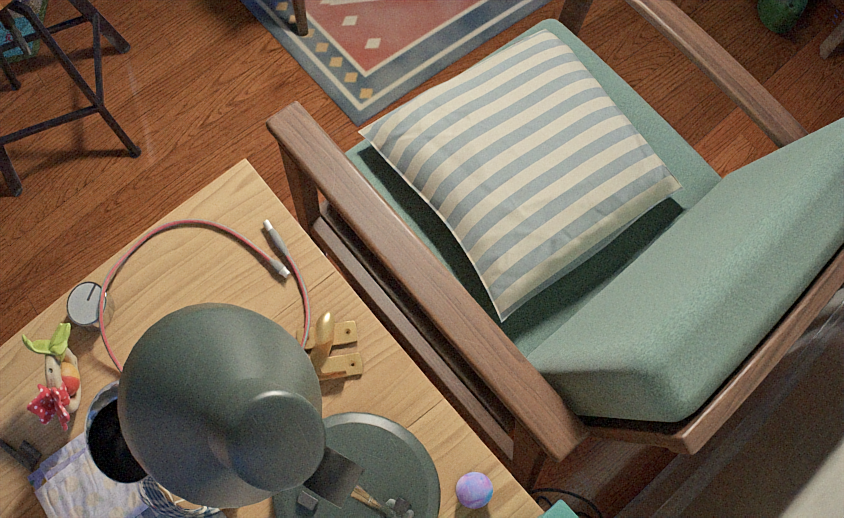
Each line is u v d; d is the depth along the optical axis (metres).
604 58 1.784
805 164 0.820
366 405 0.725
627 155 1.085
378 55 1.750
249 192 0.802
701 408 0.704
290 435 0.305
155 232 0.777
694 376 0.692
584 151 1.067
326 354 0.730
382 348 0.746
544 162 1.059
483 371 0.911
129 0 1.805
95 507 0.666
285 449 0.303
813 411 1.019
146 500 0.552
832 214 0.762
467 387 1.183
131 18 1.782
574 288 1.129
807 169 0.796
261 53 1.748
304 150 1.009
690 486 1.204
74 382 0.678
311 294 0.763
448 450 0.712
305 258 0.777
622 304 0.907
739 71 1.097
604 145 1.078
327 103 1.701
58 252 1.543
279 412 0.304
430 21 1.794
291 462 0.305
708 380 0.696
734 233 0.801
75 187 1.602
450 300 0.941
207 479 0.352
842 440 0.810
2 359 0.719
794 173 0.824
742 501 0.946
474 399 1.166
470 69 1.153
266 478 0.299
